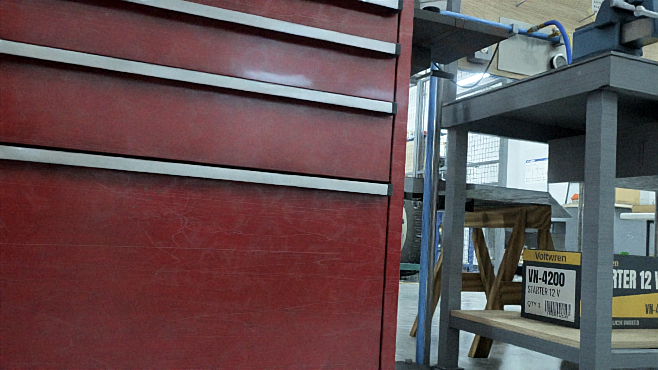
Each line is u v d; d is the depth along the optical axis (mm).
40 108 901
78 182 916
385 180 1119
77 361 903
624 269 1820
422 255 2029
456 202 2063
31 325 882
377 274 1103
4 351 867
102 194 928
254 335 1009
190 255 975
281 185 1040
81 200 916
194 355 969
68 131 914
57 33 915
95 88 932
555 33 2243
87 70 929
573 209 6741
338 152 1085
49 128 904
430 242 2056
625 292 1818
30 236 887
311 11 1078
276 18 1052
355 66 1107
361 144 1104
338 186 1051
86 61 903
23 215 885
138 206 948
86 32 931
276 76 1047
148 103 961
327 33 1058
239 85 992
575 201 6849
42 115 901
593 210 1493
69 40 921
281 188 1040
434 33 1553
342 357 1068
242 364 999
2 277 871
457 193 2066
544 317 1857
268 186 1031
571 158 2108
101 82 936
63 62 892
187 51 989
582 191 3167
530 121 2295
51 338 891
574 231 6699
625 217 4719
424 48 1671
